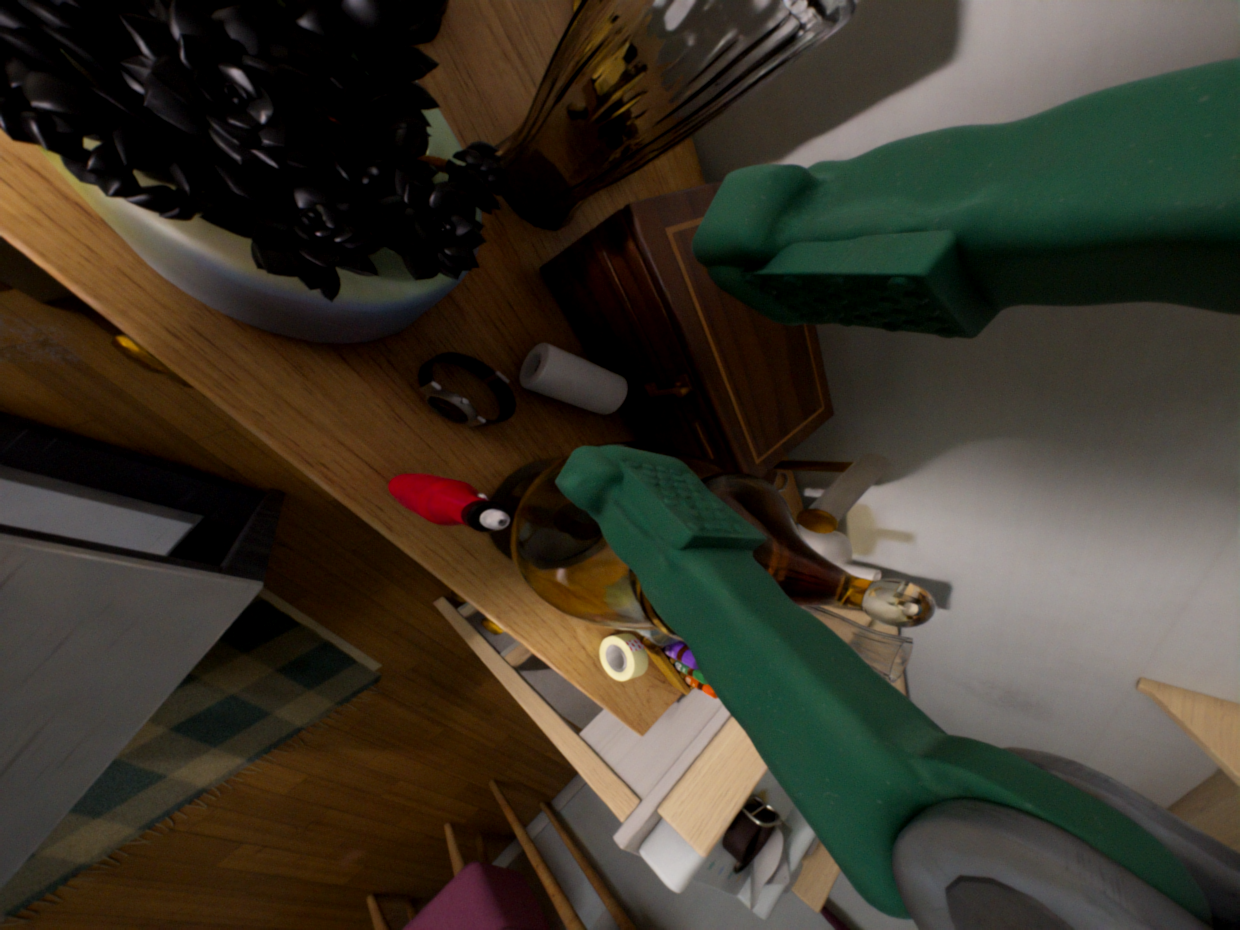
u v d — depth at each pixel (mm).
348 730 1085
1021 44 238
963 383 389
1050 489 413
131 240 148
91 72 102
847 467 437
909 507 538
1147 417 327
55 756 247
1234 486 326
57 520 551
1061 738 710
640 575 76
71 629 240
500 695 1366
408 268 151
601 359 330
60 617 236
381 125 135
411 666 1155
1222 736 442
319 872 1116
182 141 115
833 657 54
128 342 263
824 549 445
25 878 771
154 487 668
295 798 1039
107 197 122
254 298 160
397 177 137
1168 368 299
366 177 138
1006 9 233
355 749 1107
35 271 570
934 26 251
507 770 1454
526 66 265
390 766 1179
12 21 91
